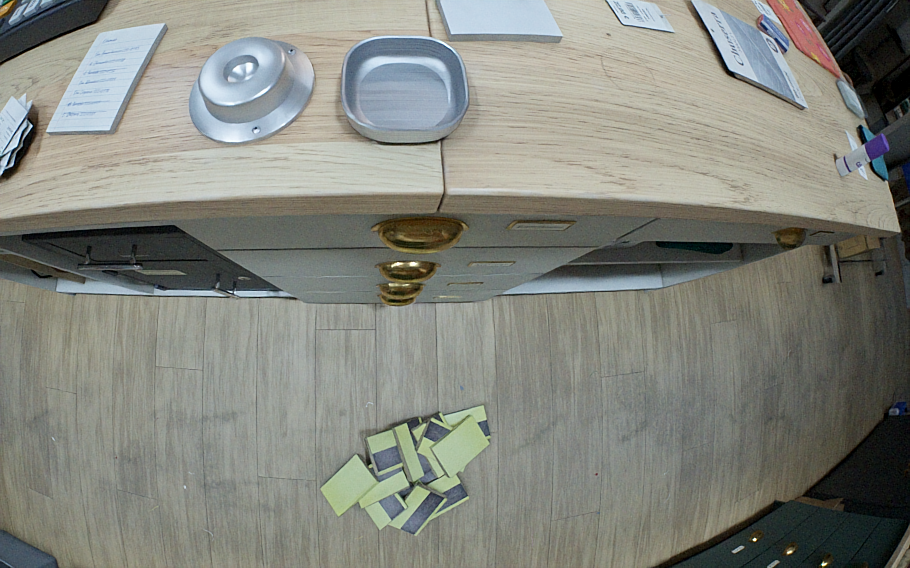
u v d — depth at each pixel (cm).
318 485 99.1
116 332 109.3
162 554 90.5
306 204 24.2
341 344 109.7
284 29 26.2
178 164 23.2
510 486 98.8
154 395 104.6
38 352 106.4
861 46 123.2
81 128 23.4
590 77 25.3
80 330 109.1
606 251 69.7
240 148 23.4
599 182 23.0
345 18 26.4
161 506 95.2
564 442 101.9
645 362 107.6
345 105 21.7
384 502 91.3
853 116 28.5
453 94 23.8
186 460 99.8
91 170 23.2
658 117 24.6
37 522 88.2
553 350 109.1
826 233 34.8
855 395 96.7
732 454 97.2
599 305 112.6
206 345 109.0
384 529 95.8
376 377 107.3
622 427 102.5
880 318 107.1
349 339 110.0
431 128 21.3
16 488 91.1
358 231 38.5
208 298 112.7
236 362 107.9
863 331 105.9
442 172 23.2
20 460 94.7
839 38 126.4
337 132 23.7
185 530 93.5
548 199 23.4
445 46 23.2
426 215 34.0
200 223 34.7
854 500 50.7
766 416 99.9
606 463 99.7
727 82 26.4
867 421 90.6
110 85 24.4
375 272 60.1
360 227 37.2
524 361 108.4
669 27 27.5
